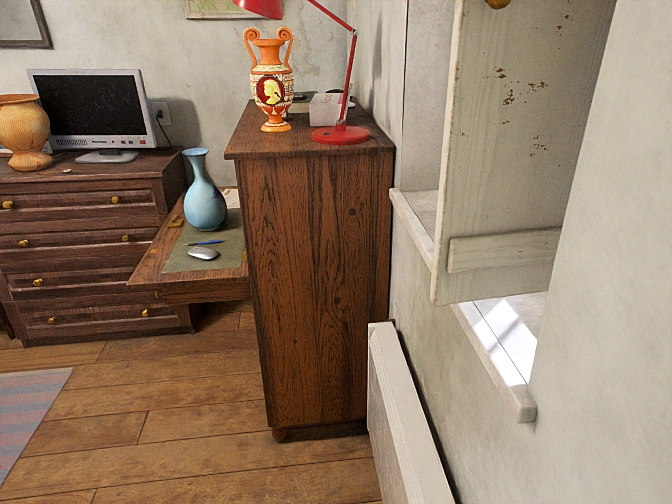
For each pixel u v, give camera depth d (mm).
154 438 1796
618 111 388
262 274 1396
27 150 1936
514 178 513
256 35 1335
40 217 1995
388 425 1094
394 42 1190
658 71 345
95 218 2022
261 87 1343
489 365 638
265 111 1402
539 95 476
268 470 1657
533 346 653
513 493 643
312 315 1484
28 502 1581
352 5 1926
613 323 411
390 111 1293
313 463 1683
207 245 1590
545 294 773
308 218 1328
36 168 1963
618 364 409
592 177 425
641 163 366
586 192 435
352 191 1305
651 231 361
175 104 2253
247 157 1218
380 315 1513
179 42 2136
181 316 2294
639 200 370
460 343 819
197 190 1623
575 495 491
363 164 1272
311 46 2199
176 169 2229
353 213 1336
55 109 2017
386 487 1192
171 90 2223
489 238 532
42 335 2260
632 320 388
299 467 1665
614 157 395
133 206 2014
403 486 954
